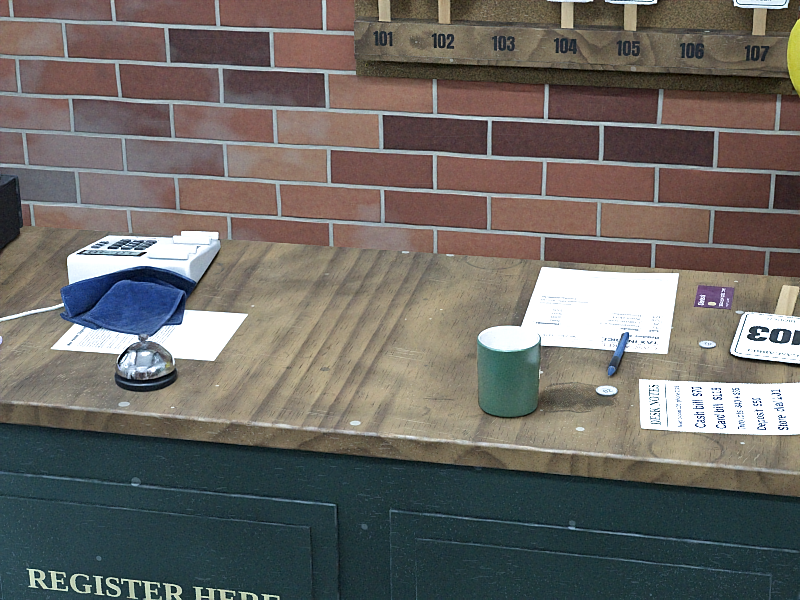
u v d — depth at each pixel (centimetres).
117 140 387.3
